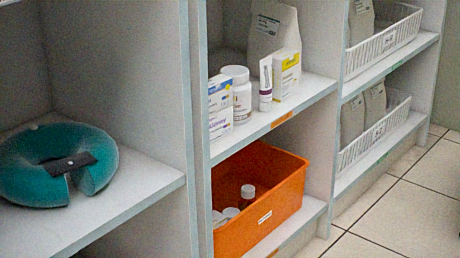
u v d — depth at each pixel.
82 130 0.915
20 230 0.786
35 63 1.032
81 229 0.793
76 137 0.908
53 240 0.771
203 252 1.069
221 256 1.180
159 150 0.937
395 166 1.778
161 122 0.908
